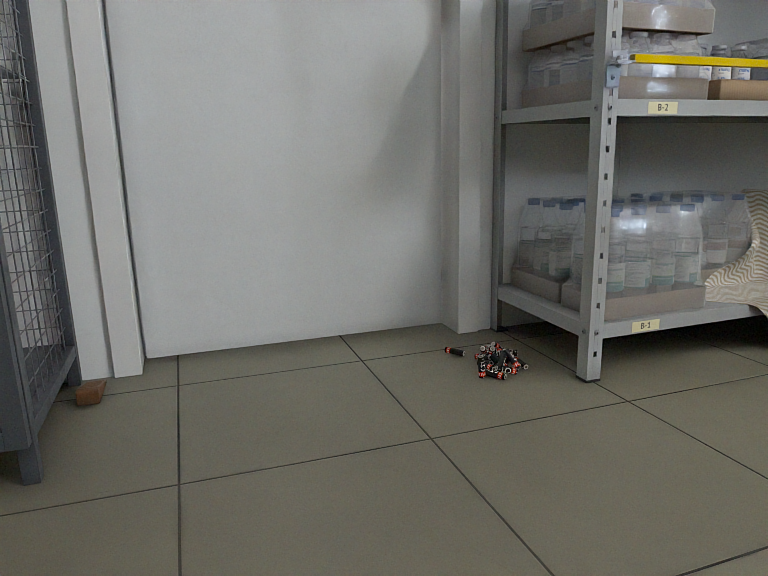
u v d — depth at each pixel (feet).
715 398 3.639
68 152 3.859
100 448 3.212
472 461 2.995
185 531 2.490
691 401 3.608
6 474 2.961
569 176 5.088
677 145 5.378
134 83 4.072
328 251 4.766
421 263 5.045
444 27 4.719
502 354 4.171
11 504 2.702
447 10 4.639
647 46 4.223
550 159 4.994
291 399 3.796
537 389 3.853
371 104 4.621
